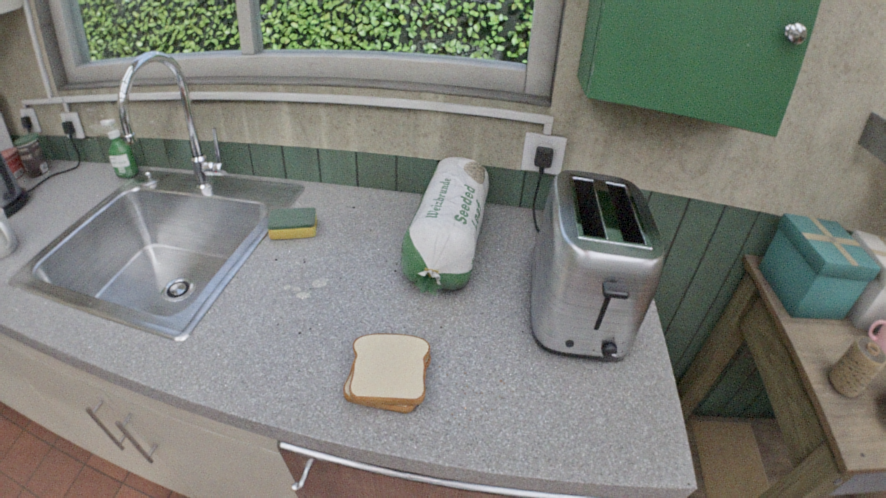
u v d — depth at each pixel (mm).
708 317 1072
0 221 705
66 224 845
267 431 531
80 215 878
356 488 594
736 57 568
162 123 996
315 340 641
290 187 999
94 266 887
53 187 987
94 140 1066
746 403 1263
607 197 646
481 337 665
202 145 1019
